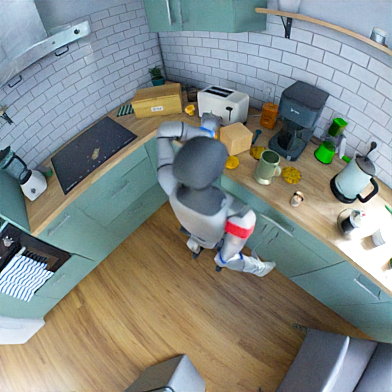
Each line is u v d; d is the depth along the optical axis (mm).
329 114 751
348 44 423
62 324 1127
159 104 1097
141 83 1391
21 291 715
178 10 591
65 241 984
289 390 470
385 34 211
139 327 1155
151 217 1744
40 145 1011
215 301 1245
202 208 482
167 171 562
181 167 358
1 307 635
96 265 1389
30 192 824
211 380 849
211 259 1451
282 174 781
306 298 1129
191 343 1060
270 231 930
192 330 1123
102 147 1049
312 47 569
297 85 663
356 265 506
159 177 564
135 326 1160
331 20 396
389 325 433
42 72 741
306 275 931
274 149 852
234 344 1019
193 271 1408
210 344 1042
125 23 923
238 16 498
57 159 1062
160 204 1666
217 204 488
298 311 1082
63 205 840
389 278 404
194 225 574
